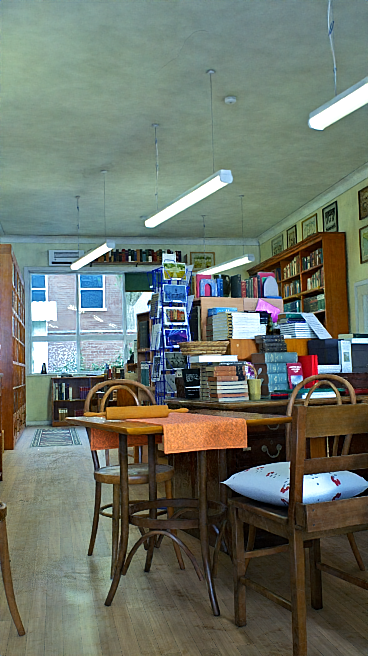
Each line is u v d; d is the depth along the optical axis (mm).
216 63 5499
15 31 4898
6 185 8863
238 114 6613
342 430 2115
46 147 7421
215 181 5437
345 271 9135
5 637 2317
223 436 2474
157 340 4558
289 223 11329
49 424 11964
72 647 2217
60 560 3255
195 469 3656
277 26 4930
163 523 2564
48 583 2902
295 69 5650
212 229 11999
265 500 2242
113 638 2282
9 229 11540
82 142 7292
